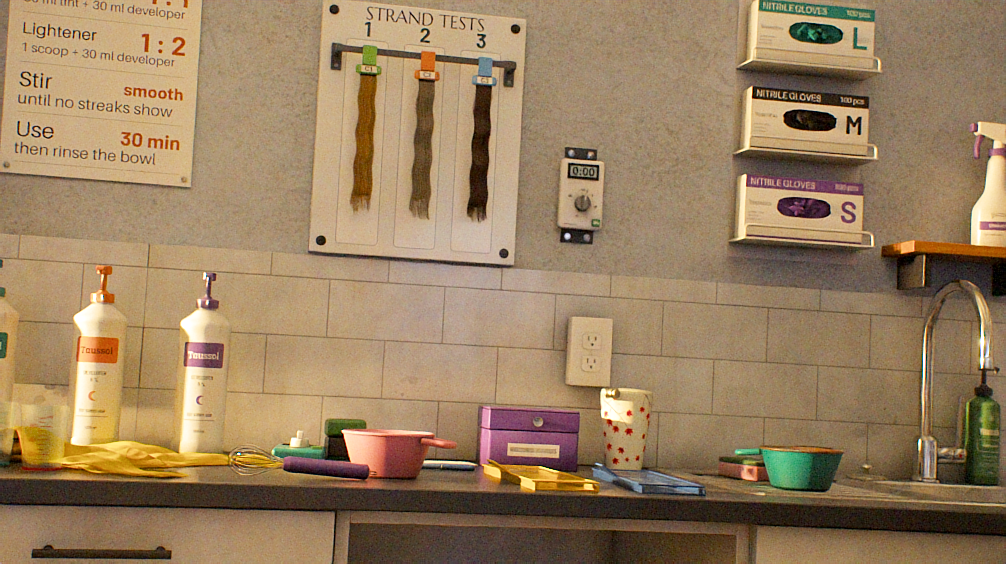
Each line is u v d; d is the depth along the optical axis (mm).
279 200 2379
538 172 2479
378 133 2405
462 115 2438
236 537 1730
